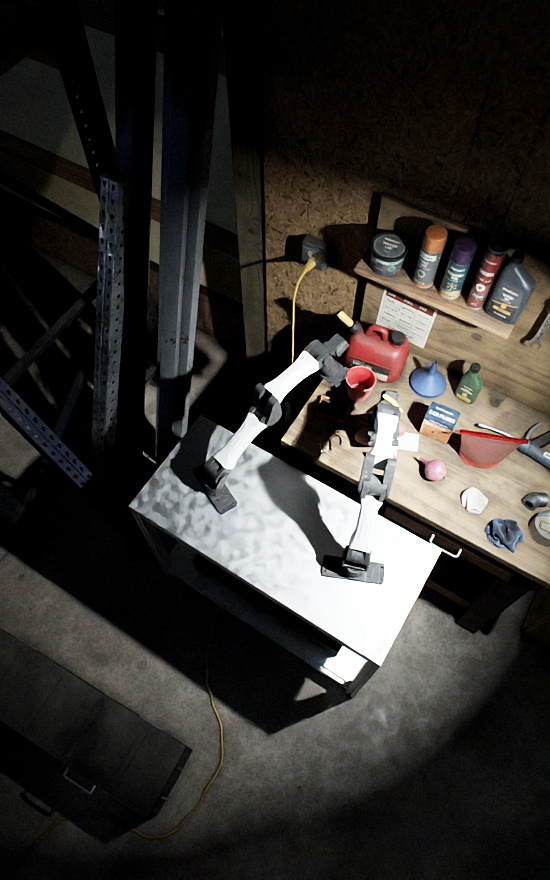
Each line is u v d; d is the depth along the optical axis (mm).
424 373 2309
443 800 2474
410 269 2027
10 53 1762
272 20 1709
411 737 2580
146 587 2893
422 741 2573
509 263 1765
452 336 2230
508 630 2773
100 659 2748
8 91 2842
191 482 2234
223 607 2718
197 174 1884
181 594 2875
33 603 2869
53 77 2604
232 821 2454
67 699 2428
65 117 2764
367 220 2072
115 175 2172
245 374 3435
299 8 1642
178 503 2197
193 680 2700
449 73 1561
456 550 2173
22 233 3855
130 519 2815
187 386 2492
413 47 1560
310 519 2160
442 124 1674
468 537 2068
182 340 2334
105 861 2401
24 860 2407
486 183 1737
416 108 1679
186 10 1594
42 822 2465
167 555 2690
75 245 3608
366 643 1964
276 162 2093
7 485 3150
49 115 2814
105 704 2417
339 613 2009
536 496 2081
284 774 2526
